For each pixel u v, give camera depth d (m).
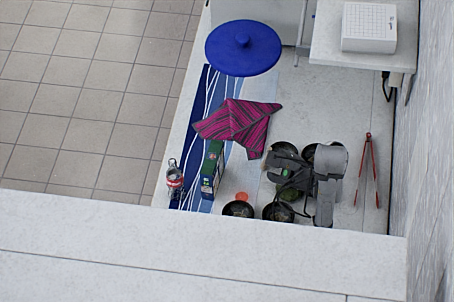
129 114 3.904
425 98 1.836
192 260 1.256
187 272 1.244
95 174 3.694
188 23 4.273
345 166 1.998
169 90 3.994
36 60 4.128
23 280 1.240
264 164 2.558
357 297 1.214
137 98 3.965
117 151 3.771
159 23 4.275
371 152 2.593
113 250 1.269
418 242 1.663
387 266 1.245
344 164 1.988
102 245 1.275
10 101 3.965
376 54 2.127
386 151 2.616
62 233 1.289
